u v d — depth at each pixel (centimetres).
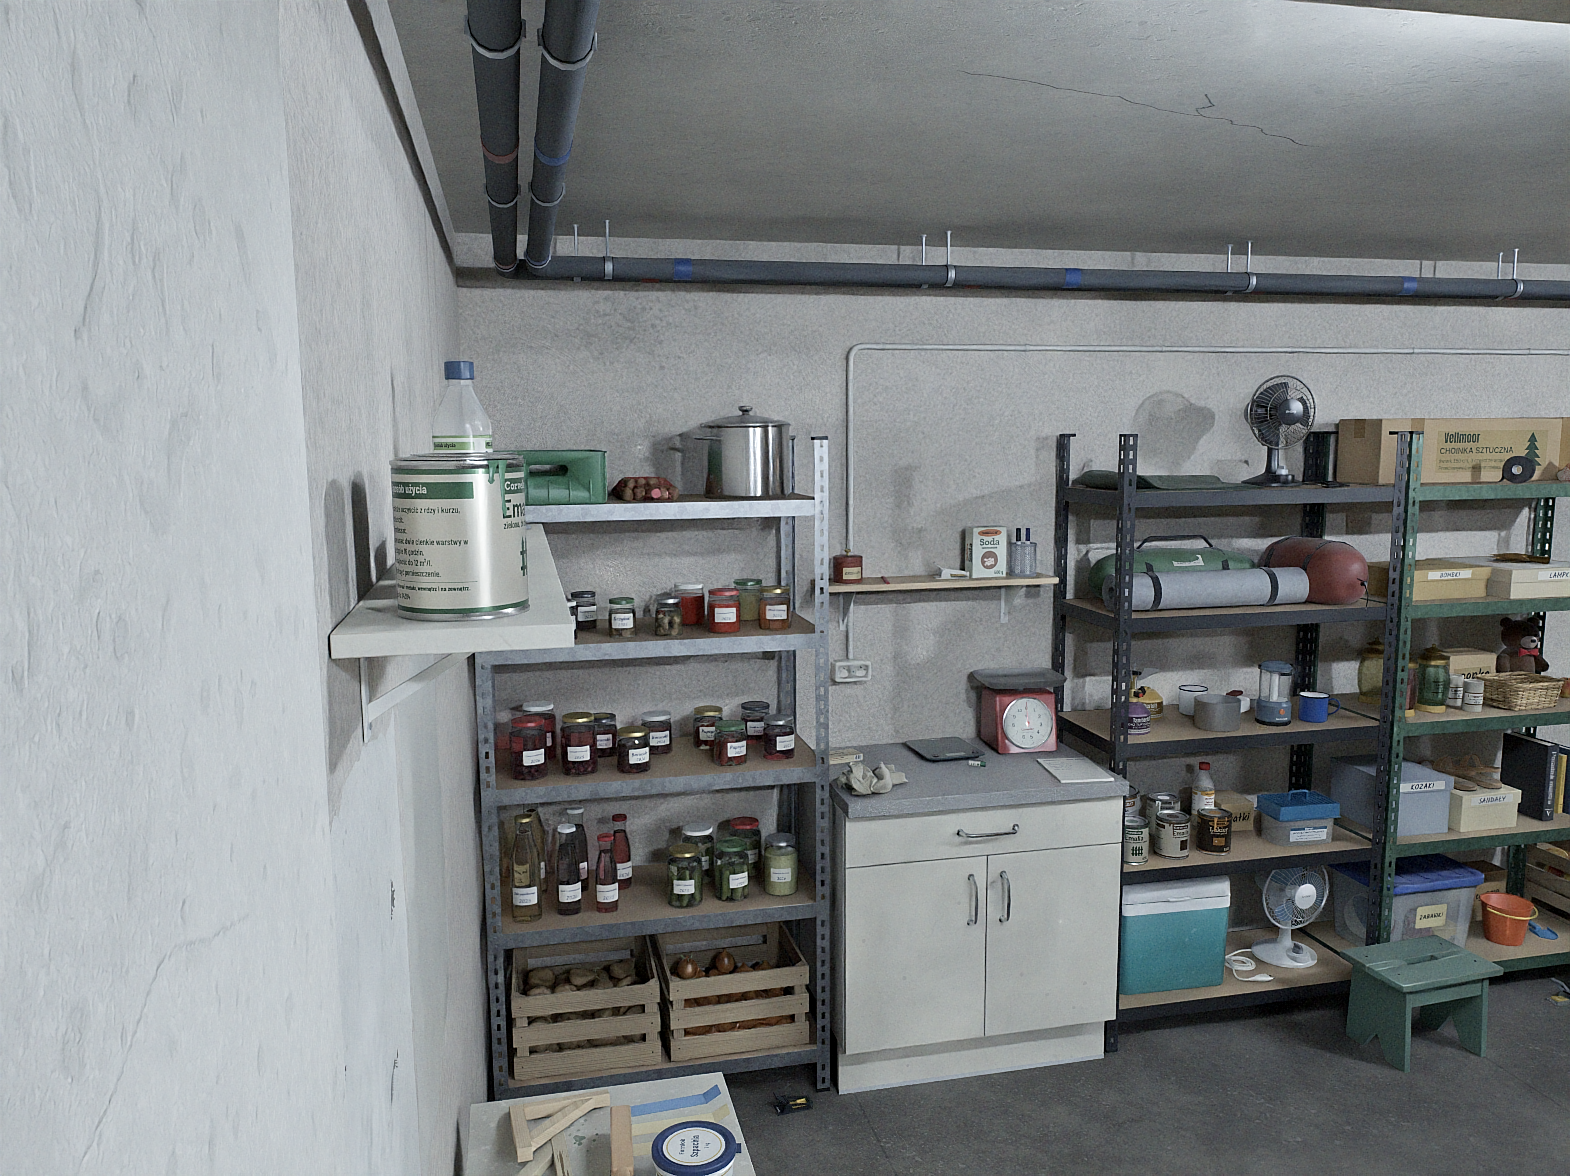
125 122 27.8
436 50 163.7
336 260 93.1
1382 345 380.8
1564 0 92.3
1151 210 288.7
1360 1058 338.5
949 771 329.6
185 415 31.9
